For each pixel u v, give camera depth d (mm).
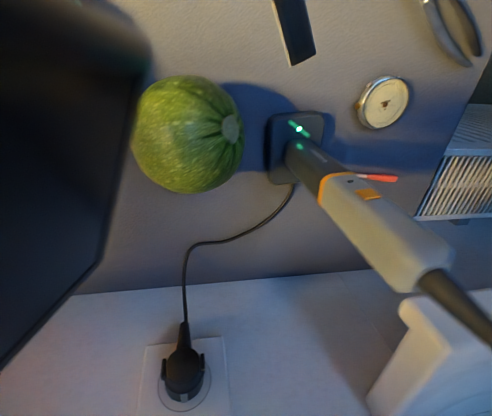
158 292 345
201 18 206
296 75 240
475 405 228
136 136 175
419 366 184
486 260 447
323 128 254
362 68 247
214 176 186
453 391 199
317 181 191
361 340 303
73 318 305
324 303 346
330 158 208
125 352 275
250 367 269
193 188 191
